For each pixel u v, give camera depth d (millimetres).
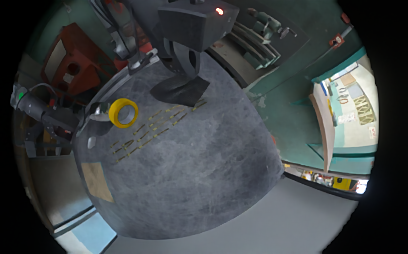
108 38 549
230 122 286
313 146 309
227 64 399
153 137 266
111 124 288
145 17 55
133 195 226
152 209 215
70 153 306
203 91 304
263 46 267
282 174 229
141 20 59
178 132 281
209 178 249
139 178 245
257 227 103
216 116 291
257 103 916
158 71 334
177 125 286
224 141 274
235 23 334
